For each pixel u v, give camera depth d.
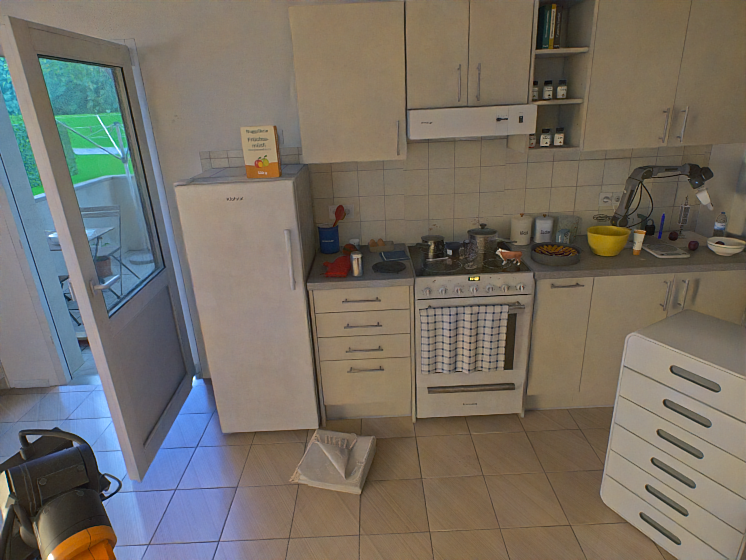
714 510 1.659
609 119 2.354
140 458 2.337
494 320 2.350
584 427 2.587
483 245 2.650
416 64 2.250
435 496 2.185
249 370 2.473
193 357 3.174
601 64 2.263
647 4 2.176
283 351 2.435
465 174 2.760
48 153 1.769
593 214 2.858
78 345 3.457
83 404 3.007
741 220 2.794
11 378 3.210
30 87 1.691
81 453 0.498
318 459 2.337
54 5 2.426
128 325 2.344
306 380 2.500
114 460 2.510
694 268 2.336
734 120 2.365
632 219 2.692
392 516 2.092
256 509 2.162
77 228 1.924
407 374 2.575
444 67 2.257
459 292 2.340
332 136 2.362
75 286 1.976
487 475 2.296
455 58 2.244
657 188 2.807
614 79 2.288
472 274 2.341
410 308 2.434
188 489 2.298
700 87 2.307
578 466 2.320
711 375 1.569
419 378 2.545
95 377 3.298
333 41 2.209
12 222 2.826
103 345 2.065
